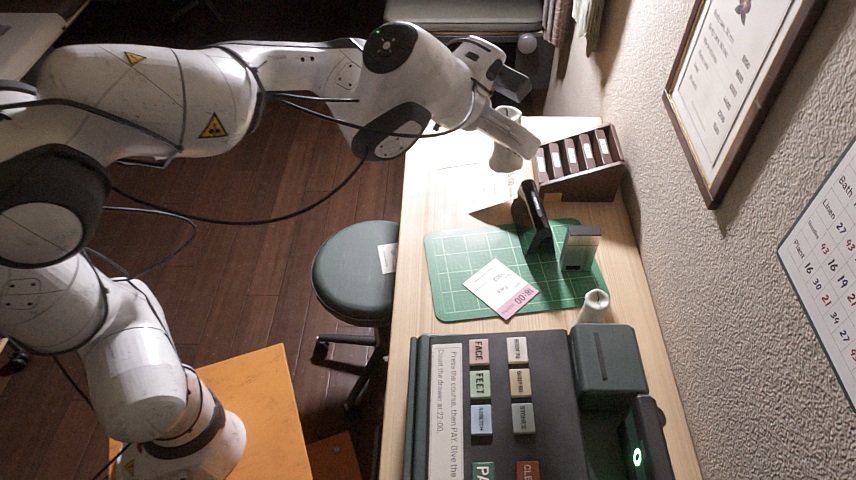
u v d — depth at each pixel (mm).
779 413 709
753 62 755
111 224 2359
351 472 1671
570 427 824
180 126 547
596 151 1311
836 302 601
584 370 858
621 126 1363
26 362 1936
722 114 839
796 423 675
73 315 623
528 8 2220
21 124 506
